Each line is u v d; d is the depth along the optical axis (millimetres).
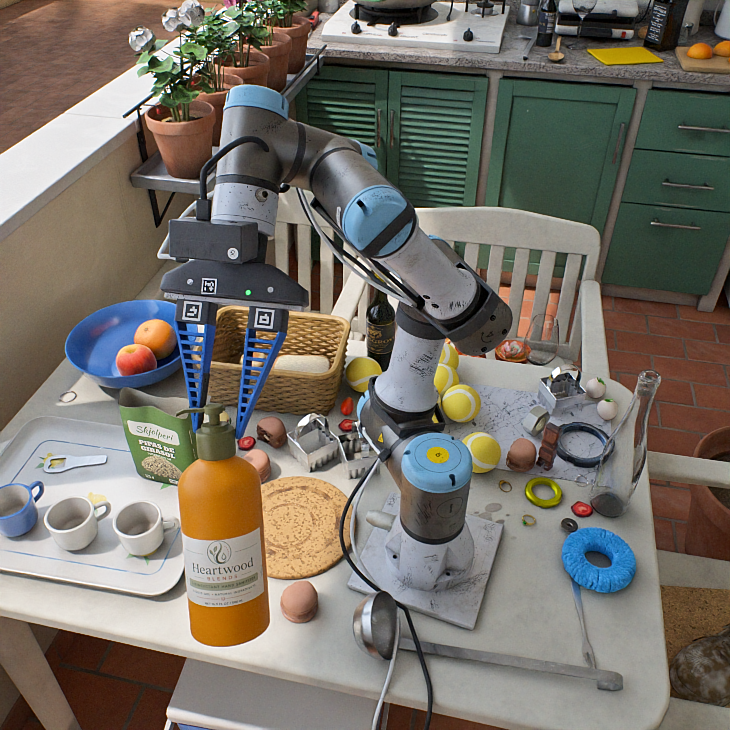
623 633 960
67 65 5166
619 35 2516
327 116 2645
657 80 2294
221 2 6566
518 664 910
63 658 1708
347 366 1312
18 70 5075
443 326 810
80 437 1234
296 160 708
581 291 1769
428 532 944
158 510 1039
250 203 680
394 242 664
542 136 2523
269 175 689
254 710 1278
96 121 1668
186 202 2019
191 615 704
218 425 686
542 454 1169
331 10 2809
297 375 1205
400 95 2535
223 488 667
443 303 768
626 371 2537
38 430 1244
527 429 1228
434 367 950
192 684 1314
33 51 5421
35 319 1434
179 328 704
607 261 2757
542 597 1002
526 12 2662
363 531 1088
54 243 1459
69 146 1556
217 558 675
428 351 923
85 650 1724
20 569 1027
